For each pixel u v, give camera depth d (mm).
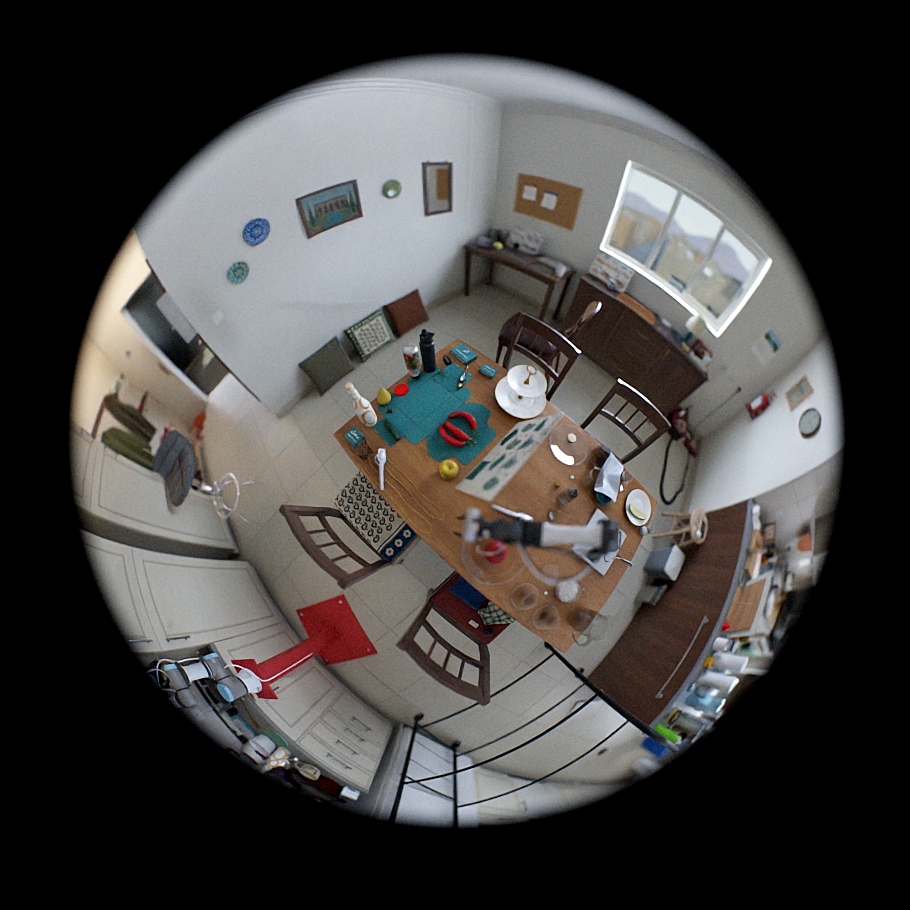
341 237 1195
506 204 1724
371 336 2080
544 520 895
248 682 296
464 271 2486
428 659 580
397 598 1357
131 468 442
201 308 705
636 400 1028
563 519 895
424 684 1047
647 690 475
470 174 1288
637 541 831
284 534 1488
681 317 1330
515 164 1188
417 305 2240
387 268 1749
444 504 924
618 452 1832
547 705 904
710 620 500
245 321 1080
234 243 608
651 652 734
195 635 325
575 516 898
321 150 459
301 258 1098
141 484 512
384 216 1274
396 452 1013
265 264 911
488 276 2758
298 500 1618
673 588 1036
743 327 765
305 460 1766
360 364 2203
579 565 808
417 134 670
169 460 778
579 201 1204
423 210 1437
